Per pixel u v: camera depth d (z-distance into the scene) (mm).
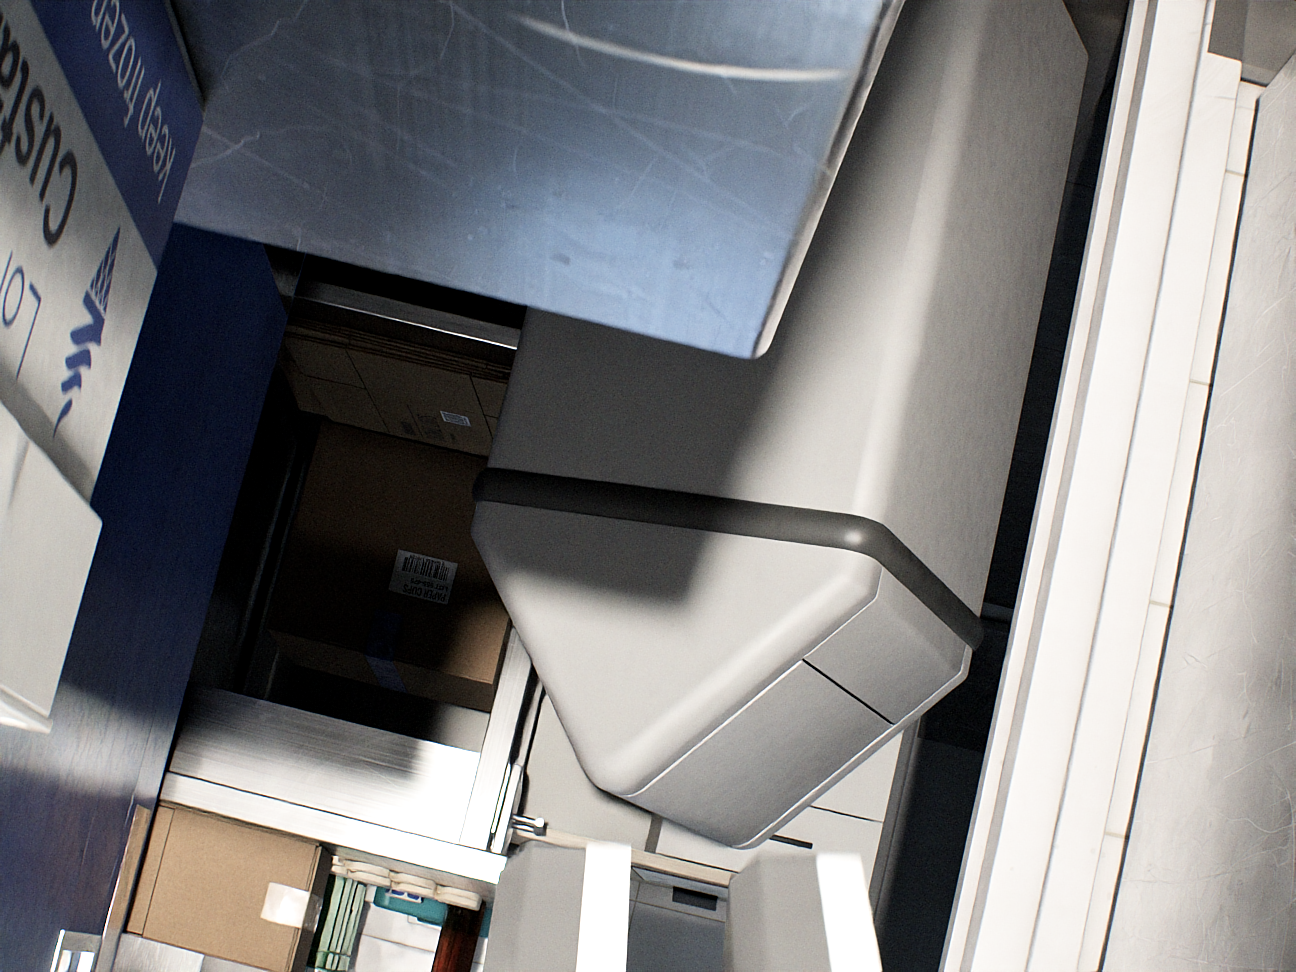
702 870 4166
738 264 381
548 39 309
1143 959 1682
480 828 2952
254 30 329
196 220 427
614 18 297
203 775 2985
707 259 382
